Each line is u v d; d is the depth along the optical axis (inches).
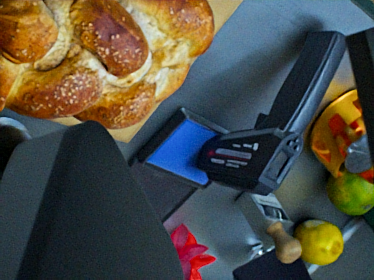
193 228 37.13
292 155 30.61
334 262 46.87
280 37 30.46
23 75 23.53
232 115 32.50
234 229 38.86
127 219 2.60
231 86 31.20
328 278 48.13
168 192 34.04
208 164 31.47
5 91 23.23
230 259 40.80
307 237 39.80
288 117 30.07
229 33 29.05
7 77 23.00
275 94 32.81
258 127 30.78
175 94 30.06
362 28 32.35
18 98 23.73
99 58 23.90
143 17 24.39
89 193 2.38
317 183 39.39
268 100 32.88
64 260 2.09
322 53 30.08
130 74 24.44
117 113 25.53
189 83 29.98
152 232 2.78
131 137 30.64
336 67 30.48
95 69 23.95
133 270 2.52
